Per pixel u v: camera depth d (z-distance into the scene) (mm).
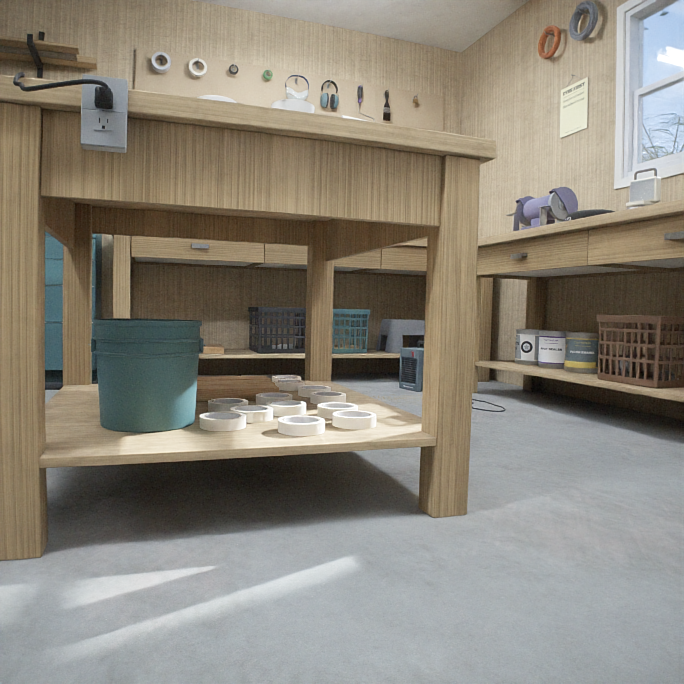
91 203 1816
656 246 1962
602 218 2150
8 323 920
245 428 1248
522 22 3507
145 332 1151
